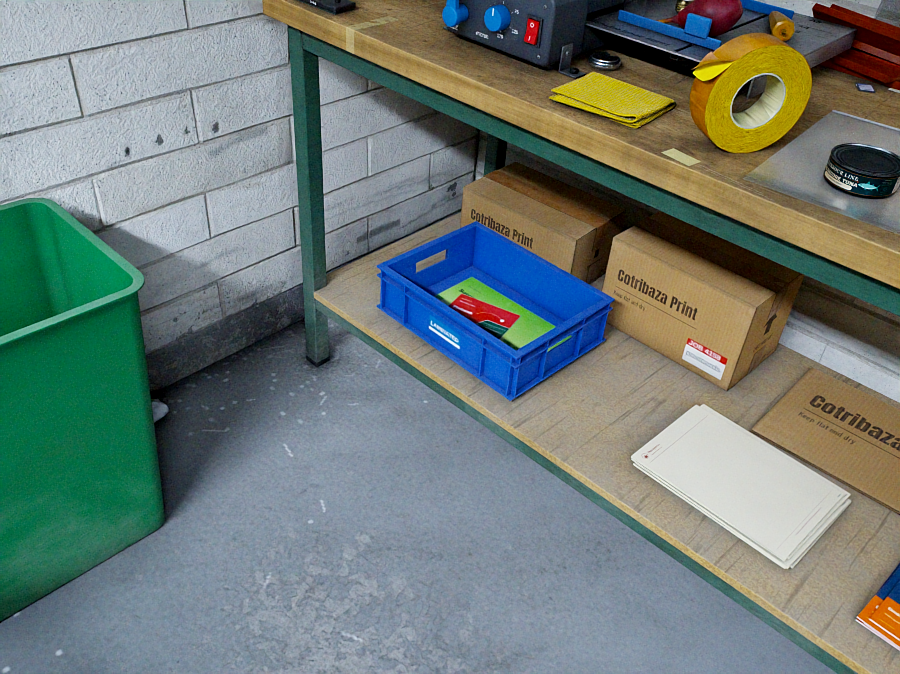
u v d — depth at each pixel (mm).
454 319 1659
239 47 1648
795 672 1459
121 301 1270
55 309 1569
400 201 2216
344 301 1857
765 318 1637
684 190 1067
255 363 2011
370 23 1411
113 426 1389
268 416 1870
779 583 1333
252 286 1971
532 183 2014
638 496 1457
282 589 1522
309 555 1583
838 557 1382
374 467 1769
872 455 1566
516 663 1436
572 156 1211
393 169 2140
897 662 1239
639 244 1721
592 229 1856
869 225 960
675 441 1537
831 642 1256
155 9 1491
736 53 1019
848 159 1021
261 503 1675
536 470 1791
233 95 1689
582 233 1841
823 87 1299
